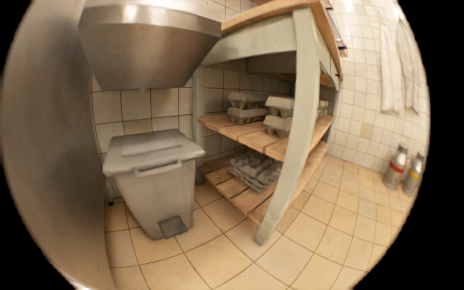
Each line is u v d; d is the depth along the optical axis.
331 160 0.991
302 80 0.252
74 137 0.250
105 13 0.164
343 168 0.810
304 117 0.259
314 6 0.174
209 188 0.774
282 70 0.631
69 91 0.225
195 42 0.338
